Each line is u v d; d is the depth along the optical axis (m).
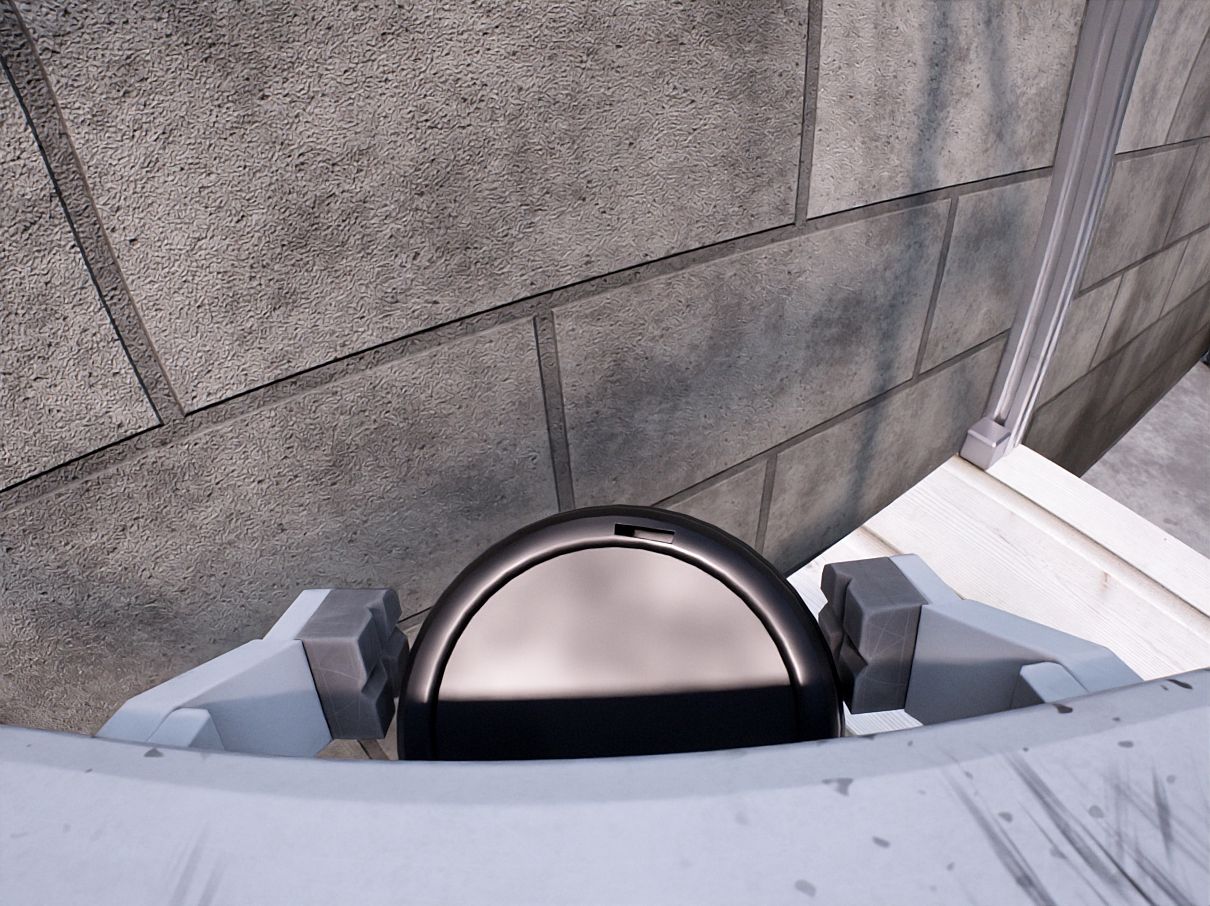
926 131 0.447
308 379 0.310
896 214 0.479
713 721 0.078
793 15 0.336
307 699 0.082
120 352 0.252
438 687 0.082
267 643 0.080
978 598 0.245
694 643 0.081
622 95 0.315
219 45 0.212
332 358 0.311
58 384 0.242
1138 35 0.184
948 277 0.568
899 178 0.459
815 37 0.352
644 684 0.080
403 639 0.100
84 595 0.296
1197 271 1.163
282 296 0.282
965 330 0.639
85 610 0.300
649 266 0.384
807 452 0.589
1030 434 0.945
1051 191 0.237
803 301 0.475
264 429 0.310
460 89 0.273
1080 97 0.208
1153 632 0.218
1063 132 0.221
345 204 0.275
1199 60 0.657
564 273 0.356
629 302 0.390
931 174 0.477
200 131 0.226
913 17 0.380
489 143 0.295
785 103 0.369
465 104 0.278
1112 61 0.191
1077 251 0.239
